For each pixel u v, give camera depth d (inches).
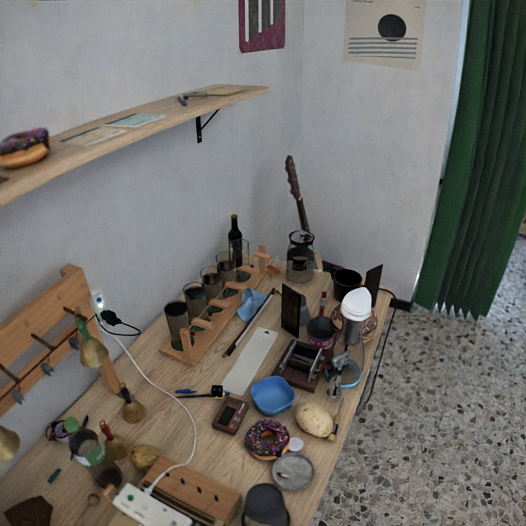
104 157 33.55
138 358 41.03
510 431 60.62
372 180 80.58
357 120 75.31
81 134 26.26
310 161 84.48
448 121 67.39
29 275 28.17
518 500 48.52
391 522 48.59
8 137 20.99
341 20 65.76
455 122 69.77
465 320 89.34
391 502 51.69
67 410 33.90
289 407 35.19
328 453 31.62
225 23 45.29
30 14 21.35
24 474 26.88
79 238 32.99
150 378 38.68
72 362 34.70
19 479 26.38
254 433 31.76
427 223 79.90
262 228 74.18
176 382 38.44
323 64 72.05
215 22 43.26
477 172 70.79
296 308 42.11
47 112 26.03
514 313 90.68
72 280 27.47
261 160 66.57
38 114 25.26
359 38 66.31
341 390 36.91
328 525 48.97
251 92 41.30
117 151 34.96
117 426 33.09
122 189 37.01
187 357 39.74
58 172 20.91
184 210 48.46
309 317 47.10
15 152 19.75
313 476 29.03
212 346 43.17
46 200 28.39
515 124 64.20
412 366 77.43
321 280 54.32
